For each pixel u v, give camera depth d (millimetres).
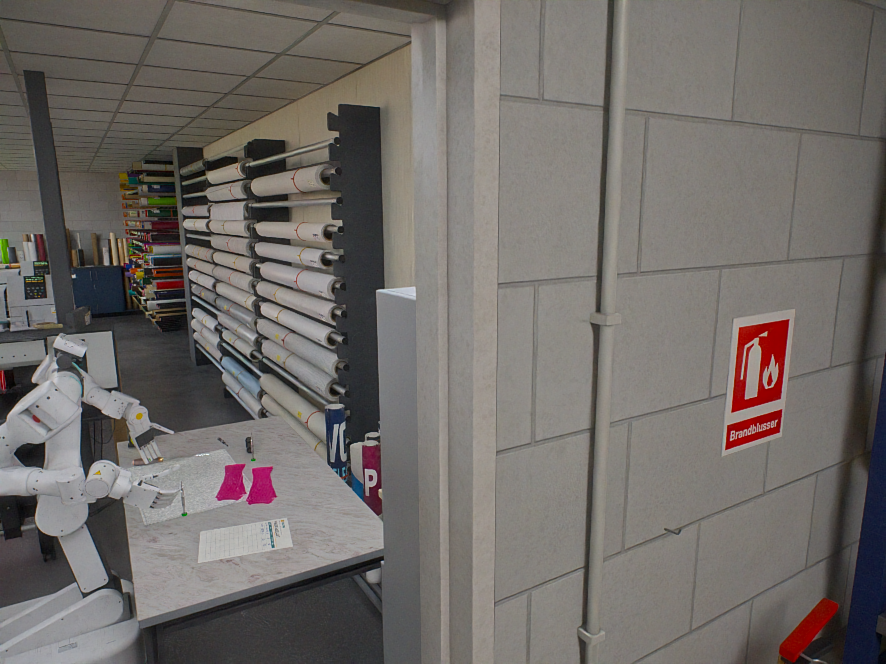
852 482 1098
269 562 1947
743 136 777
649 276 729
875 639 1015
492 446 646
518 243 619
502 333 628
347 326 3404
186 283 7707
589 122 641
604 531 763
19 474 1887
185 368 7615
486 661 694
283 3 2380
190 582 1845
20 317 4883
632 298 720
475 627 676
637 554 806
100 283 11323
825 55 840
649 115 685
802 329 926
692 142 729
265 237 4765
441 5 584
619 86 625
